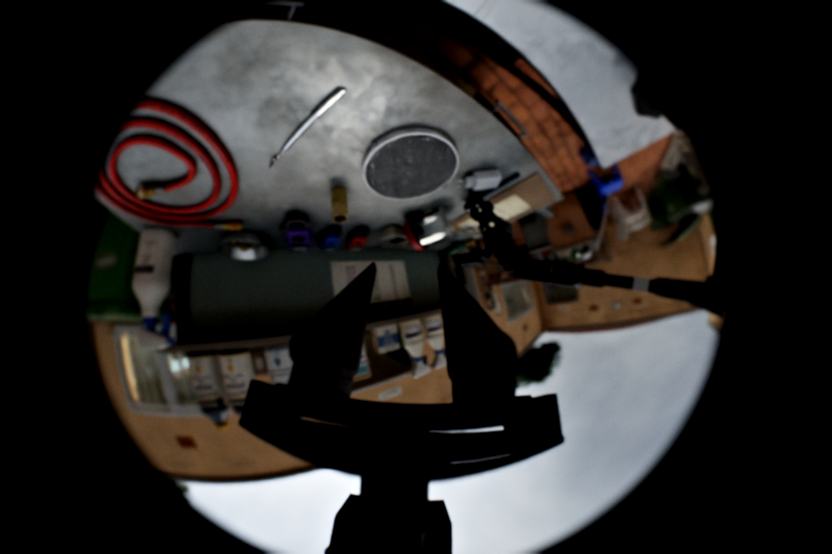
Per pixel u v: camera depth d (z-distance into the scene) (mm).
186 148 100
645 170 934
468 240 703
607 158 245
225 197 214
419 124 184
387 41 284
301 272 526
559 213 1905
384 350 523
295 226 357
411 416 56
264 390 57
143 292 149
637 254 2314
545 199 411
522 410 52
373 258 674
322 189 282
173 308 922
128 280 391
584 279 200
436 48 389
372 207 378
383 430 51
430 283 786
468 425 51
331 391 64
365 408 59
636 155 776
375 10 194
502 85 558
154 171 91
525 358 9097
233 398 269
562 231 1908
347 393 82
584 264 3497
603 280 177
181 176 130
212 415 225
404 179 283
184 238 260
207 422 785
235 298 400
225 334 360
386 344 531
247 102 95
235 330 379
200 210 212
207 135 100
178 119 59
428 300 756
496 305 3317
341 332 75
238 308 399
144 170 77
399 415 57
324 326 77
